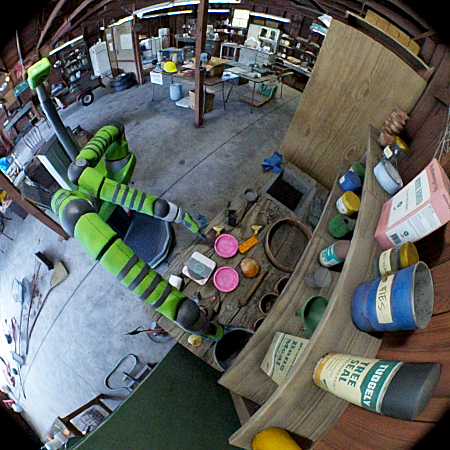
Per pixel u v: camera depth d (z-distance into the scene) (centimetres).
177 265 88.0
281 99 351.3
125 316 143.6
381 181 39.8
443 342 9.0
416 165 45.0
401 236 25.0
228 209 94.8
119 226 135.6
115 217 126.6
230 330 59.3
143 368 120.9
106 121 261.4
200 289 84.5
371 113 65.8
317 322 42.4
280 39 316.1
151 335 140.3
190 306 40.9
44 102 29.5
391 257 25.8
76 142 65.4
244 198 108.9
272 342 47.0
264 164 120.1
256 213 105.6
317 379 18.3
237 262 92.2
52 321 120.1
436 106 25.5
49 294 132.3
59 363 99.5
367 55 40.2
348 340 22.5
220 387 58.8
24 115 226.3
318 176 128.6
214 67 201.4
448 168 19.1
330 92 74.5
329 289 56.3
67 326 123.8
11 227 149.1
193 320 39.9
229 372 42.5
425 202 17.5
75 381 96.0
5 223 147.7
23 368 66.6
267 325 49.8
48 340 107.6
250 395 39.3
